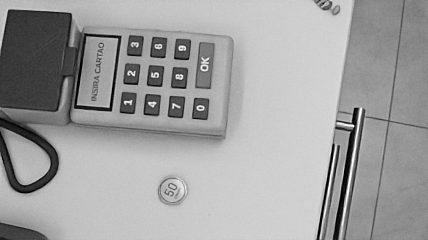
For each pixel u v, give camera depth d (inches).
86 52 24.16
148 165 24.56
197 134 24.28
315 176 24.48
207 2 25.88
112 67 24.04
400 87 62.12
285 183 24.43
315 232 24.07
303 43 25.54
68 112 23.91
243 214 24.20
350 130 29.14
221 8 25.82
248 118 24.93
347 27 25.68
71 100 24.08
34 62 23.14
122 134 24.80
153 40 24.18
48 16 23.50
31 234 23.08
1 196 24.31
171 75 24.03
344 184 28.58
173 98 23.73
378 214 59.67
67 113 23.87
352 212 59.71
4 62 23.15
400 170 60.50
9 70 23.08
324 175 24.50
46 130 24.83
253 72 25.29
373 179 60.33
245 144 24.73
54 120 24.00
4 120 24.39
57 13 23.52
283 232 24.06
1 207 24.22
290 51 25.47
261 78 25.25
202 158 24.62
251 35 25.60
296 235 24.04
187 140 24.75
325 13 25.79
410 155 60.78
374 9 63.72
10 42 23.30
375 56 62.74
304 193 24.35
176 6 25.84
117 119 23.73
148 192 24.36
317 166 24.56
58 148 24.69
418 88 62.10
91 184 24.41
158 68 23.96
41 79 23.01
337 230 28.16
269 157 24.63
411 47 62.94
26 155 24.63
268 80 25.23
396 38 63.12
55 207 24.23
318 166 24.56
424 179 60.32
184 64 24.12
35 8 25.84
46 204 24.25
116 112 23.75
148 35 24.34
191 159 24.61
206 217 24.17
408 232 59.33
